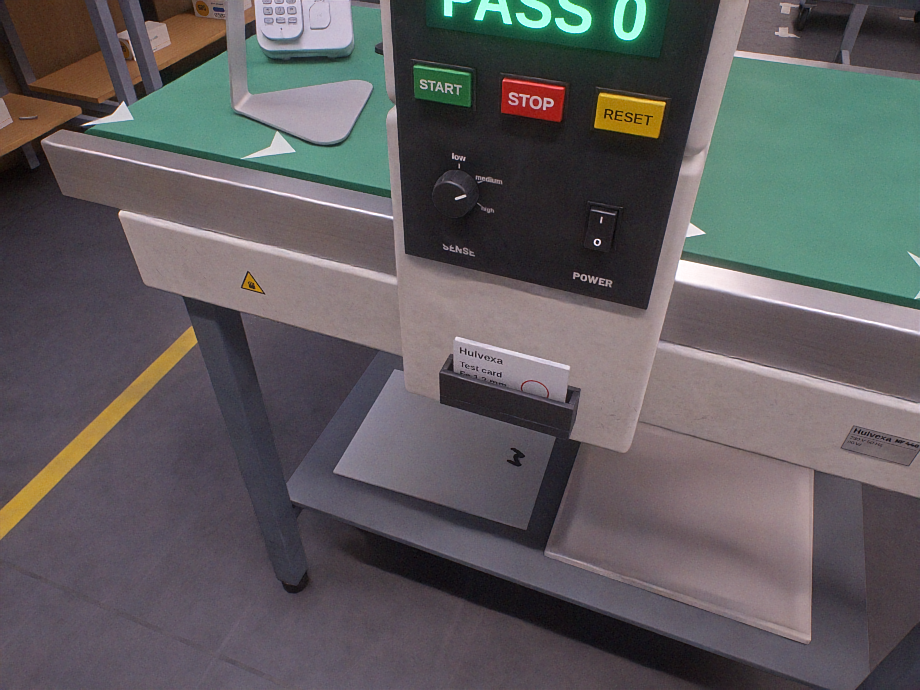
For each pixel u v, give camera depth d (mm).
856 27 2366
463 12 381
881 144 674
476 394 546
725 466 1118
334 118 698
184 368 1585
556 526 1035
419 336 564
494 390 536
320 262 641
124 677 1080
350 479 1112
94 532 1269
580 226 440
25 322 1701
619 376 512
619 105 379
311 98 734
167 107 730
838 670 894
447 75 404
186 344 1643
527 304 501
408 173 463
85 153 669
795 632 918
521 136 416
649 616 946
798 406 545
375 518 1058
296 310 694
